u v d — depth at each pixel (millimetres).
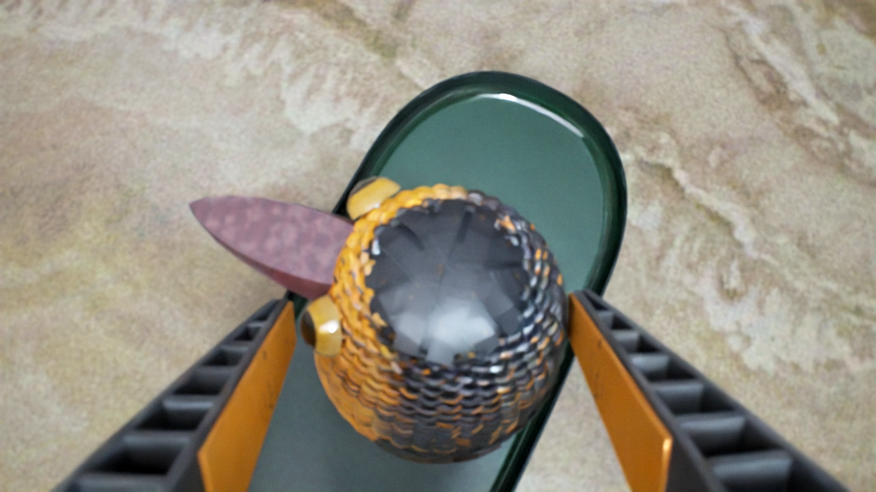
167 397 112
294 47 372
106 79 360
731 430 100
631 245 353
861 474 326
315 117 361
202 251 337
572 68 380
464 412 149
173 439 98
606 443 324
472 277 142
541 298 147
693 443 100
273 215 157
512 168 356
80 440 306
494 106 366
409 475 310
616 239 339
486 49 379
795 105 385
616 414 124
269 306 161
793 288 353
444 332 139
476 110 364
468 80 357
